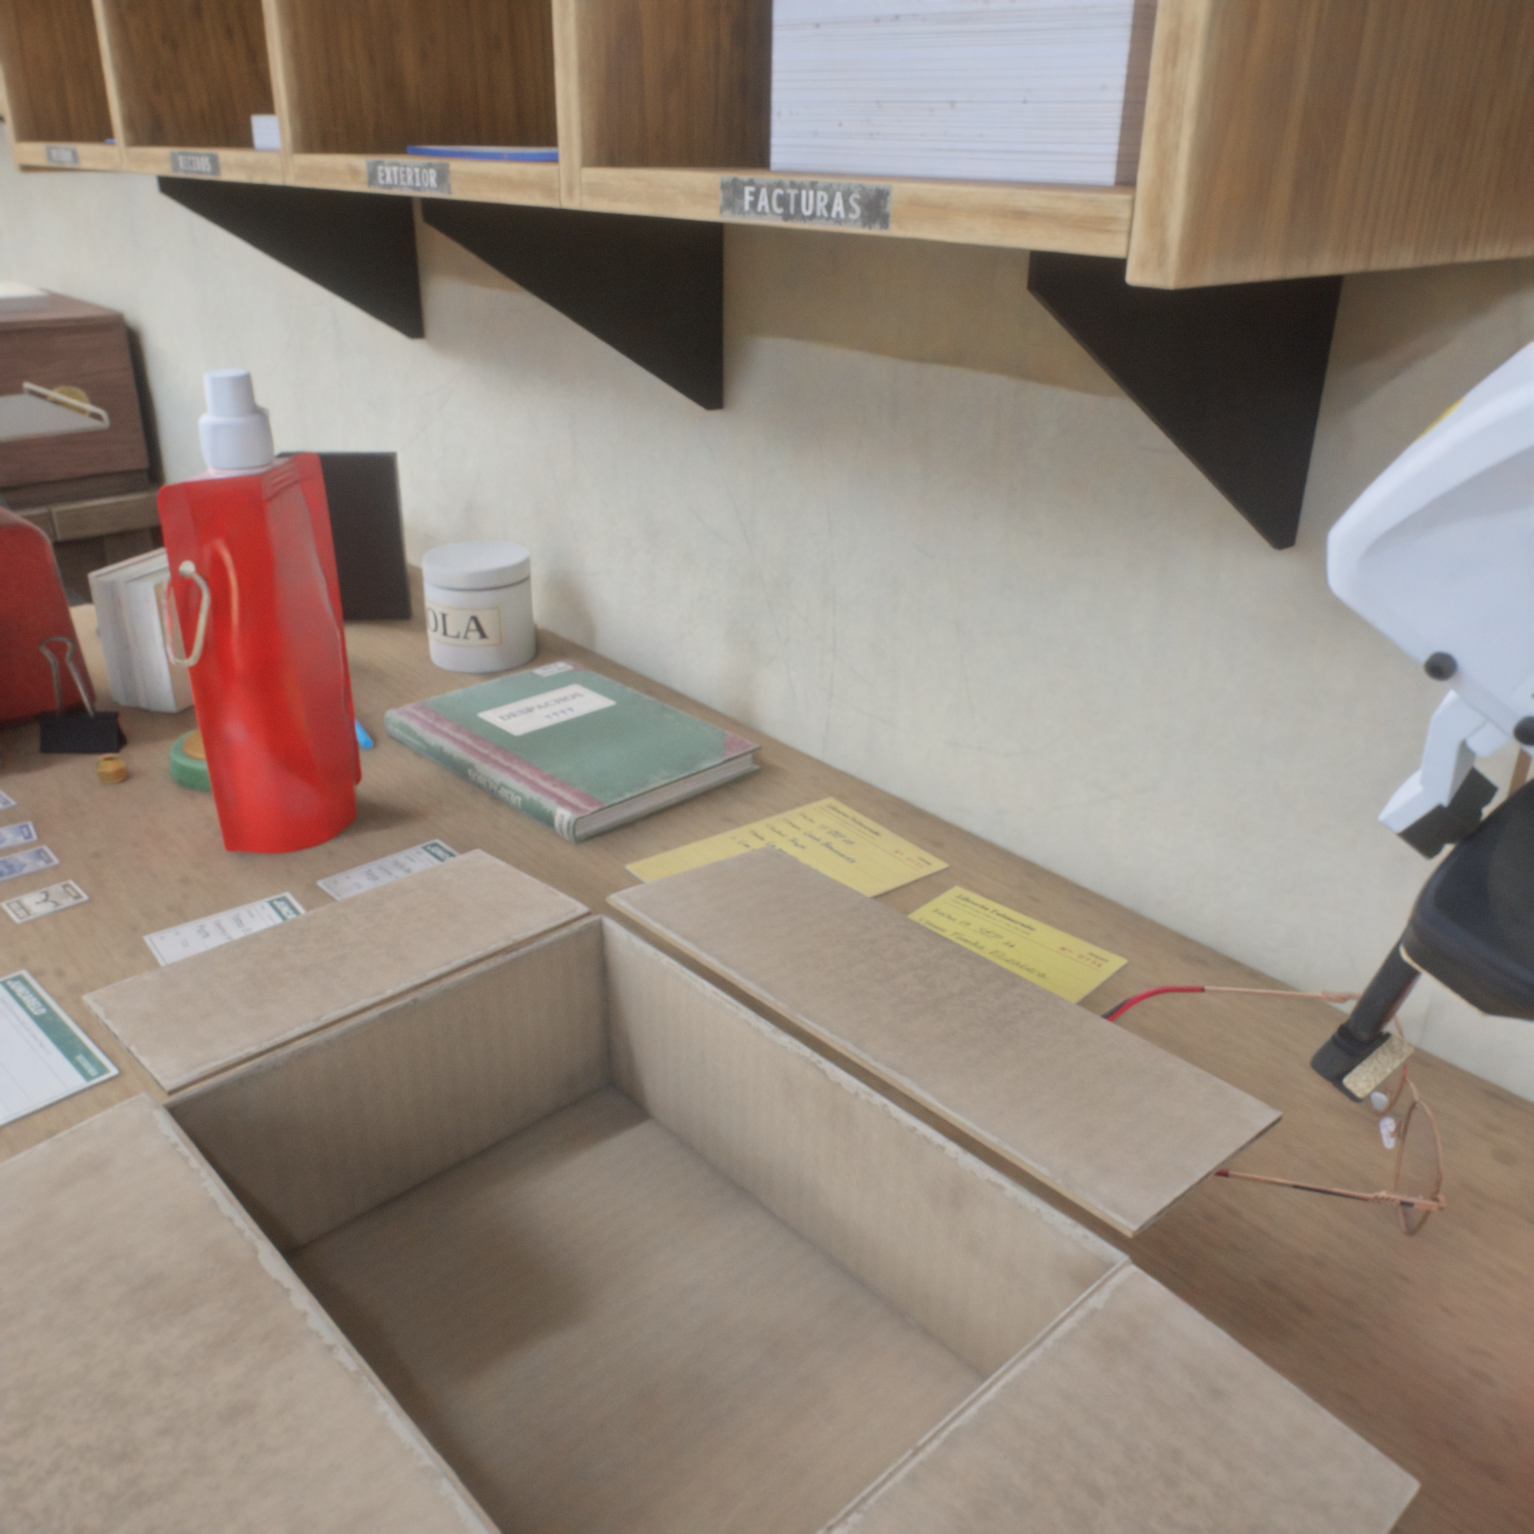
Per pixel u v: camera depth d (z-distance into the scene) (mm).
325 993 498
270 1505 308
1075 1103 443
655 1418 436
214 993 502
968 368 730
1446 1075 612
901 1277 471
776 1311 477
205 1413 330
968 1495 318
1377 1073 340
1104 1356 355
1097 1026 489
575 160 487
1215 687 667
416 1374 449
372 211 1109
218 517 703
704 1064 527
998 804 801
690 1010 523
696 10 496
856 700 873
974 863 785
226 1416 329
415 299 1158
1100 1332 361
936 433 760
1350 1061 340
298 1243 499
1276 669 639
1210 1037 636
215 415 693
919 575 800
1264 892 677
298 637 749
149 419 1805
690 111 509
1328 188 354
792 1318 474
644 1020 552
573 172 490
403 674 1041
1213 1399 346
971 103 427
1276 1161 559
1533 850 303
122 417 1748
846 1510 316
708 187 437
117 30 806
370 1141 507
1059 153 410
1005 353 709
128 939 696
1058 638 734
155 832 801
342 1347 346
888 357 772
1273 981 679
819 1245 503
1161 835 717
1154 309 485
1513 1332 479
